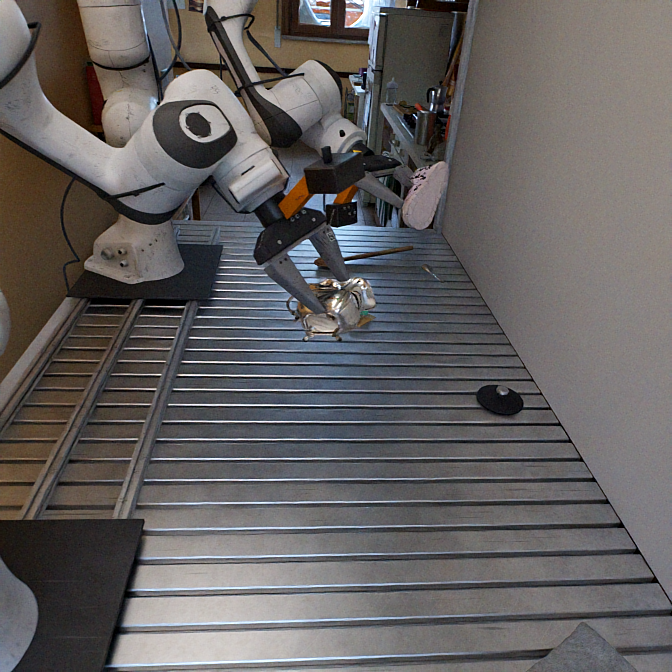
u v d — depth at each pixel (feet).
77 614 1.828
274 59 20.081
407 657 1.872
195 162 2.063
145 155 2.065
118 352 3.257
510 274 3.707
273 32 19.612
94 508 2.342
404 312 3.979
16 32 1.719
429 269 4.580
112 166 2.226
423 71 13.120
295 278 2.375
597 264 2.655
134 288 3.835
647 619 2.033
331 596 2.037
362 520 2.346
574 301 2.866
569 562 2.228
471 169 4.548
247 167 2.281
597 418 2.632
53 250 5.573
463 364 3.429
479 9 4.406
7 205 4.677
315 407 3.000
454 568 2.172
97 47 3.198
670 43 2.156
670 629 2.004
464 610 2.021
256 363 3.309
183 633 1.883
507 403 3.068
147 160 2.071
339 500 2.433
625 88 2.449
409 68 13.072
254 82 3.090
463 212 4.742
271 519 2.321
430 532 2.315
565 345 2.952
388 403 3.047
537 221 3.312
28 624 1.746
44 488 2.300
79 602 1.865
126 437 2.687
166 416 2.838
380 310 3.965
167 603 1.972
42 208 5.307
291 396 3.046
